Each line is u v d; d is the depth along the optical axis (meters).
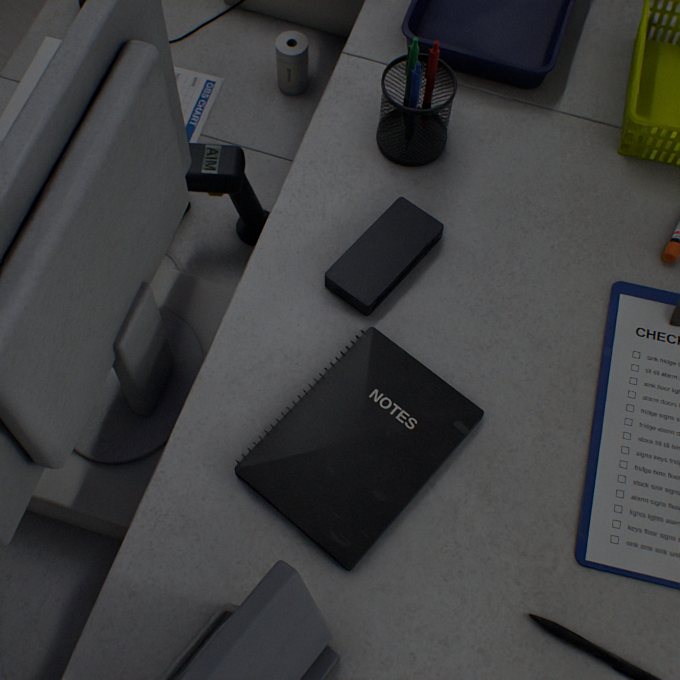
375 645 0.865
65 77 0.774
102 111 0.810
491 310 1.020
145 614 0.873
